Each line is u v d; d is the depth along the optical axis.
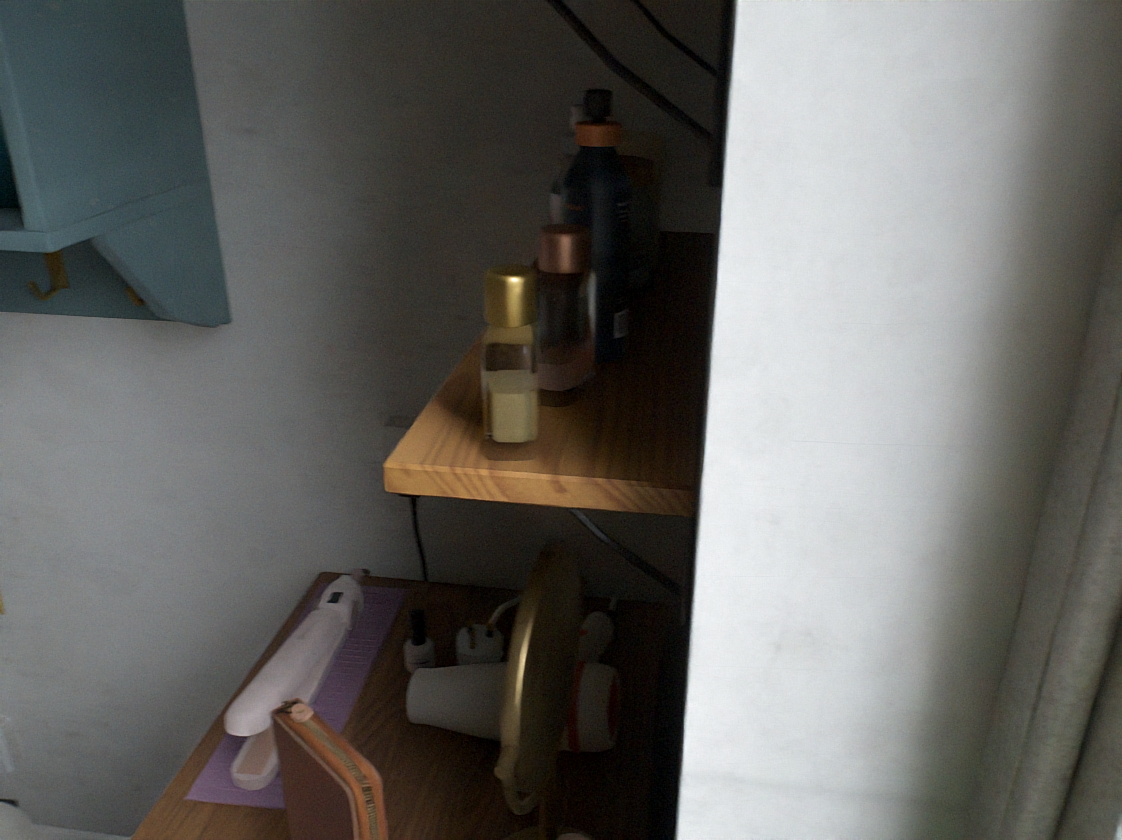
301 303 1.092
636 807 0.857
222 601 1.295
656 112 0.945
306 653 0.950
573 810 0.853
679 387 0.565
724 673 0.419
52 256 1.097
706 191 0.970
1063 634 0.334
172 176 0.971
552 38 0.932
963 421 0.354
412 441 0.495
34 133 0.771
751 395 0.363
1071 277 0.327
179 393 1.168
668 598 1.181
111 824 1.525
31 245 0.800
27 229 0.795
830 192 0.328
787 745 0.430
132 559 1.289
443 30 0.944
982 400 0.350
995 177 0.317
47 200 0.792
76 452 1.229
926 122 0.314
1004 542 0.372
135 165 0.908
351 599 1.079
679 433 0.506
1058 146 0.311
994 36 0.300
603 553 1.169
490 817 0.845
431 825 0.837
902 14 0.302
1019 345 0.339
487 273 0.455
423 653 1.012
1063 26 0.296
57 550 1.303
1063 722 0.341
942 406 0.353
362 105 0.987
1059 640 0.337
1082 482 0.326
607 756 0.914
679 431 0.508
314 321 1.099
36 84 0.770
